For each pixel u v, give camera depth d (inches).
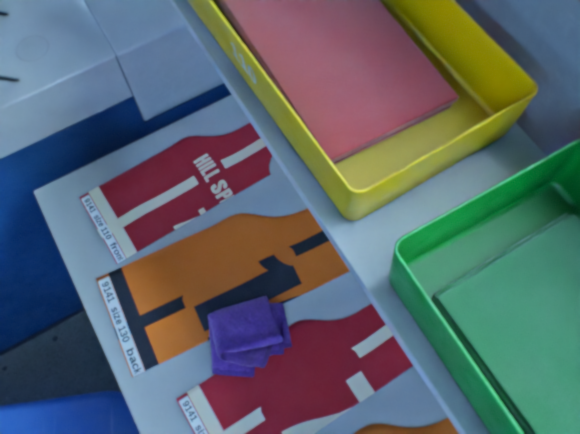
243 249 40.86
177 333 38.49
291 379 36.97
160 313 39.10
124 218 42.11
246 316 37.82
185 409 36.41
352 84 27.20
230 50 27.92
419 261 24.31
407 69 27.46
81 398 55.12
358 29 28.60
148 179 43.52
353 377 36.88
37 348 72.26
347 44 28.22
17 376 70.88
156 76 44.03
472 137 24.01
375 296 23.87
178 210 42.35
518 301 22.30
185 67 44.91
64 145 44.91
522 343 21.62
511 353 21.48
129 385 37.24
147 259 40.79
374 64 27.65
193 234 41.48
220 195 42.76
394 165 26.32
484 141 25.59
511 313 22.11
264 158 43.95
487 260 24.24
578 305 22.15
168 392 36.97
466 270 24.09
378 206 24.96
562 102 27.05
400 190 24.75
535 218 24.97
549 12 25.14
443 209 25.43
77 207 42.83
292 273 39.98
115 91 43.05
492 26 28.85
